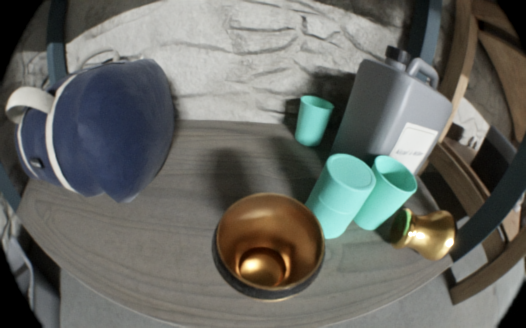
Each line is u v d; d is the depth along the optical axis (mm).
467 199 270
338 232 218
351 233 231
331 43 342
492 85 283
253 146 369
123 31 252
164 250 178
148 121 199
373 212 212
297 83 414
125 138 162
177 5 250
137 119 176
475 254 277
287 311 145
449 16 187
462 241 161
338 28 314
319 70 391
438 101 172
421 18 210
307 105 338
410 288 152
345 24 305
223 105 444
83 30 184
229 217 142
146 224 199
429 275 161
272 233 168
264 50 355
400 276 171
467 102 399
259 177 302
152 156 218
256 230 166
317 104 393
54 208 145
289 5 281
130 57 309
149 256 166
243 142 377
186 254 182
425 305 212
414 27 249
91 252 134
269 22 309
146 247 174
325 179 189
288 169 326
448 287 226
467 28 136
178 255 178
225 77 393
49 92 88
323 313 143
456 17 156
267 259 192
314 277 97
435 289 239
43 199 138
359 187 168
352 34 321
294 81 411
